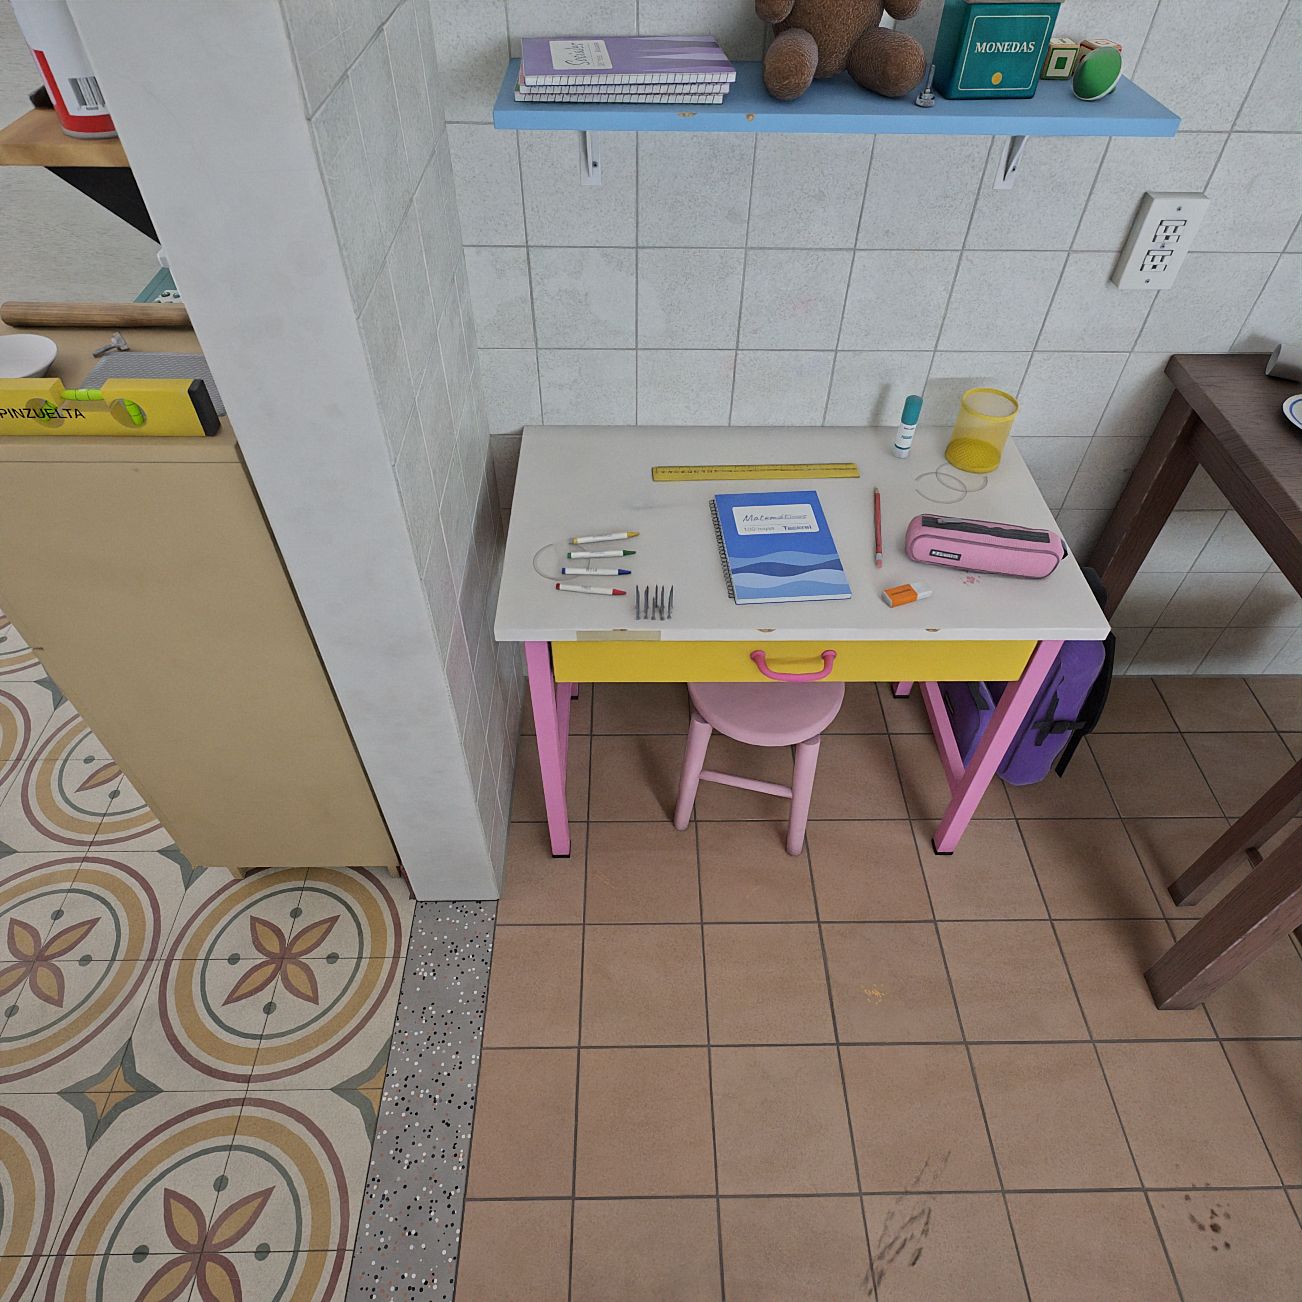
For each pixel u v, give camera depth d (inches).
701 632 43.17
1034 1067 52.48
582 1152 49.02
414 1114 50.20
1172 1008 54.65
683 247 47.15
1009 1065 52.53
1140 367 52.80
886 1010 54.64
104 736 47.52
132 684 44.29
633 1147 49.23
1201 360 51.54
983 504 50.14
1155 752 68.60
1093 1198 47.89
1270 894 45.09
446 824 52.12
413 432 36.06
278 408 31.39
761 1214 47.13
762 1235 46.48
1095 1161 49.12
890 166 44.29
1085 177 44.84
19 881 59.66
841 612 43.96
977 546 44.82
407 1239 46.12
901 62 35.45
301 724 46.93
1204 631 70.07
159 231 26.82
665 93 35.94
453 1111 50.34
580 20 39.57
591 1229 46.55
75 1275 44.85
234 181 25.82
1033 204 45.77
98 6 22.67
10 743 67.48
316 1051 52.47
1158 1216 47.35
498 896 59.03
